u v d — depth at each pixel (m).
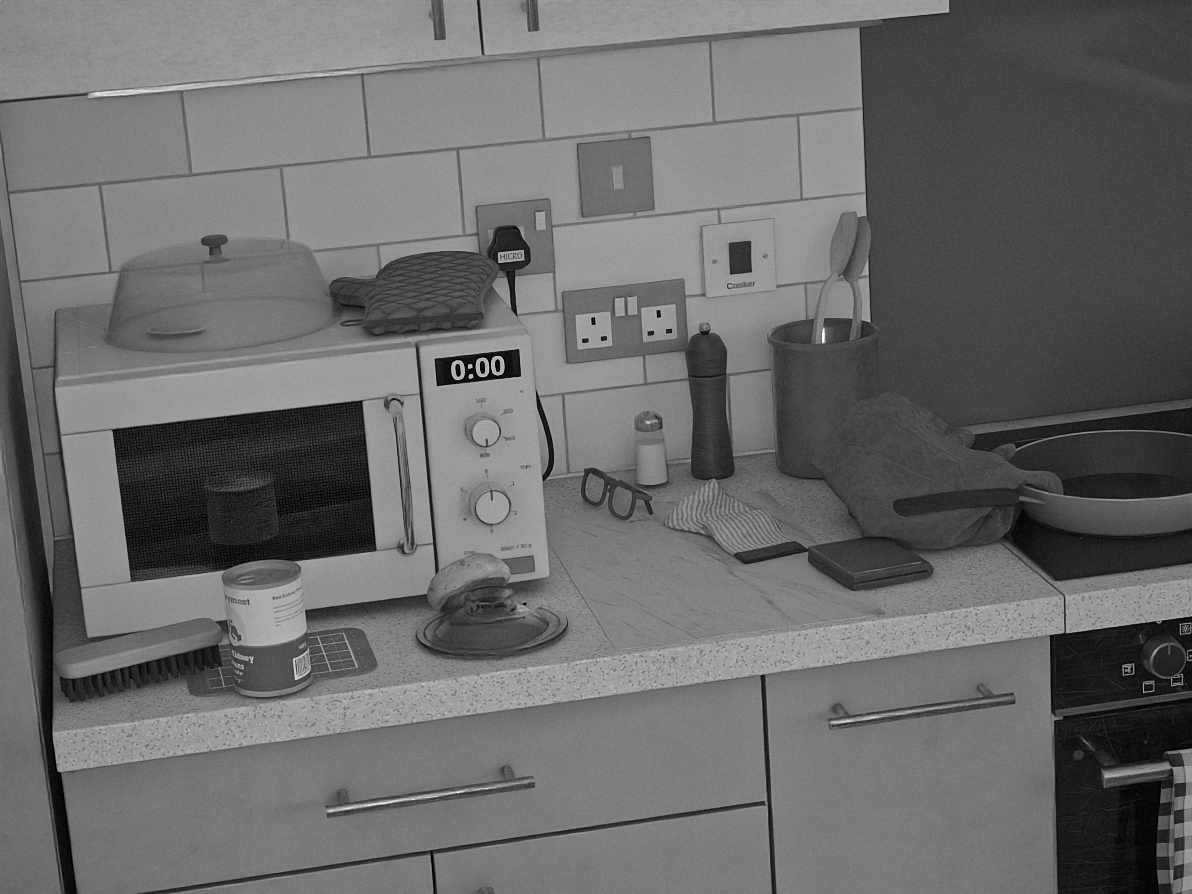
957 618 2.486
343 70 2.564
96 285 2.845
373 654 2.467
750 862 2.552
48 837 2.399
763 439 3.050
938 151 3.003
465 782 2.469
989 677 2.552
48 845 2.401
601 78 2.898
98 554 2.509
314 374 2.505
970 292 3.057
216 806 2.424
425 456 2.579
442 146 2.882
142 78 2.481
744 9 2.582
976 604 2.495
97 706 2.391
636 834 2.520
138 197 2.829
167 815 2.417
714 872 2.547
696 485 2.941
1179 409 3.090
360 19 2.508
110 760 2.352
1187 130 3.058
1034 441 3.001
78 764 2.346
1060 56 3.003
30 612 2.428
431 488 2.563
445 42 2.530
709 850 2.540
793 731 2.524
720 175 2.955
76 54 2.463
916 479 2.691
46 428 2.875
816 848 2.563
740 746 2.517
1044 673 2.563
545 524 2.595
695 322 2.995
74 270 2.836
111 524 2.503
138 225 2.837
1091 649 2.570
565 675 2.420
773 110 2.948
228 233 2.859
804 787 2.543
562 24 2.549
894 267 3.030
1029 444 2.820
